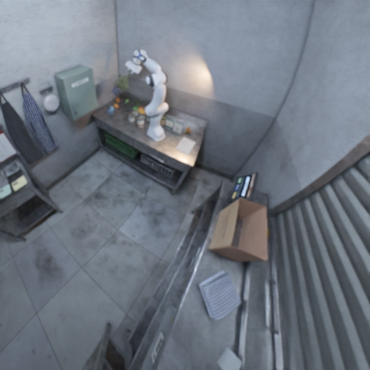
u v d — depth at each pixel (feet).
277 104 2.814
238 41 3.242
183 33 4.339
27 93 3.498
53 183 5.024
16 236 2.254
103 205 4.429
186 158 3.703
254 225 1.141
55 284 1.474
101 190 5.093
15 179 2.753
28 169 3.960
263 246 0.704
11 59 3.062
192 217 3.552
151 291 1.437
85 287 1.535
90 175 5.814
